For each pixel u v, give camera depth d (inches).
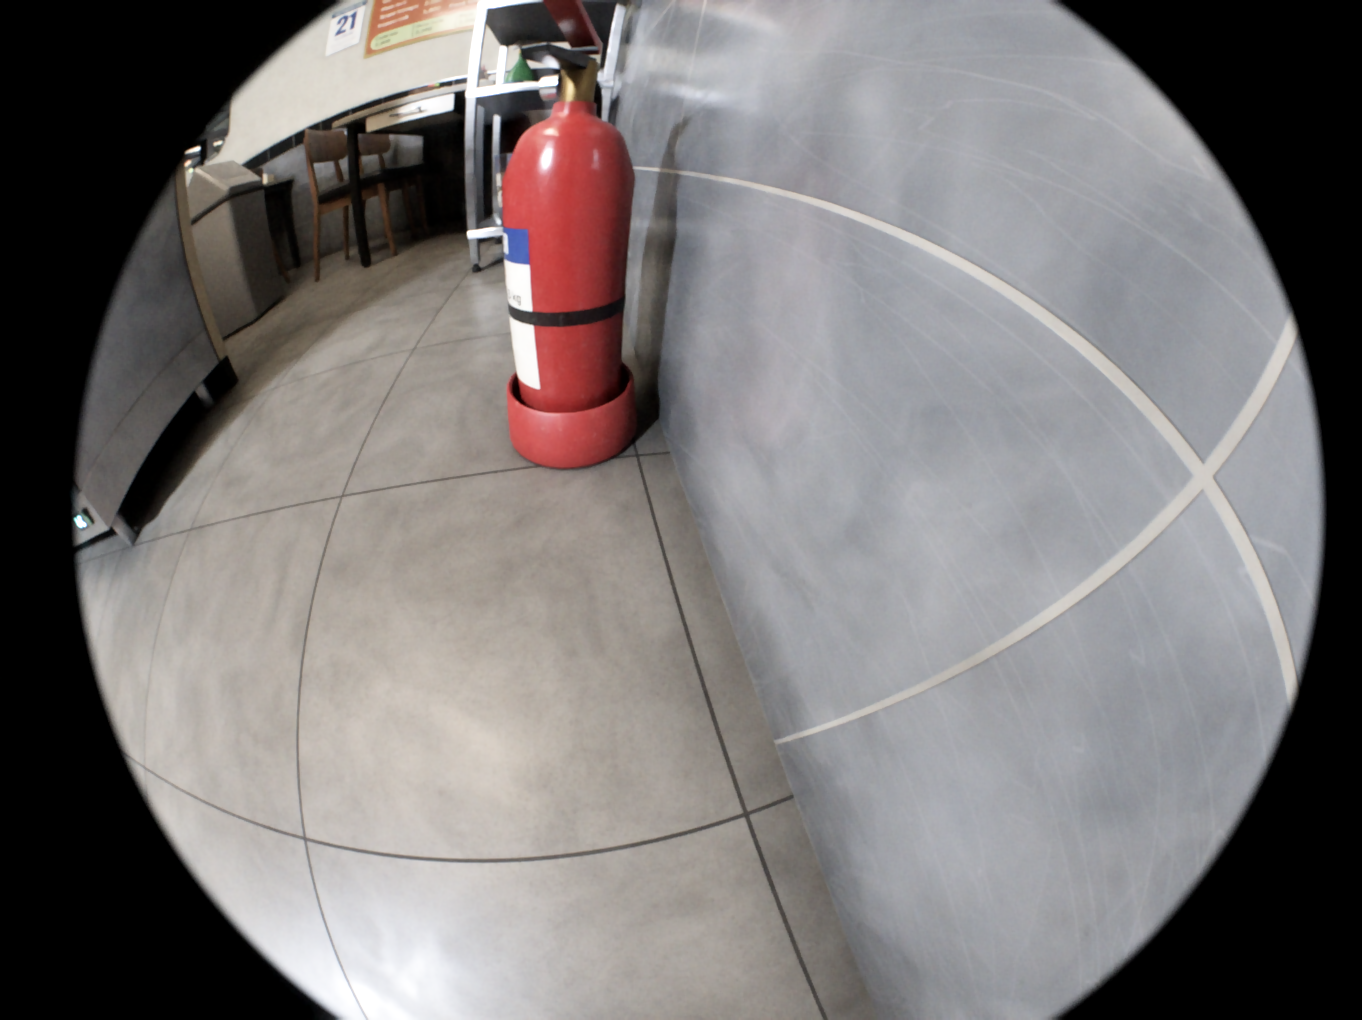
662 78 11.69
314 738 7.14
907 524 5.31
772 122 5.82
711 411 12.68
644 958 5.57
